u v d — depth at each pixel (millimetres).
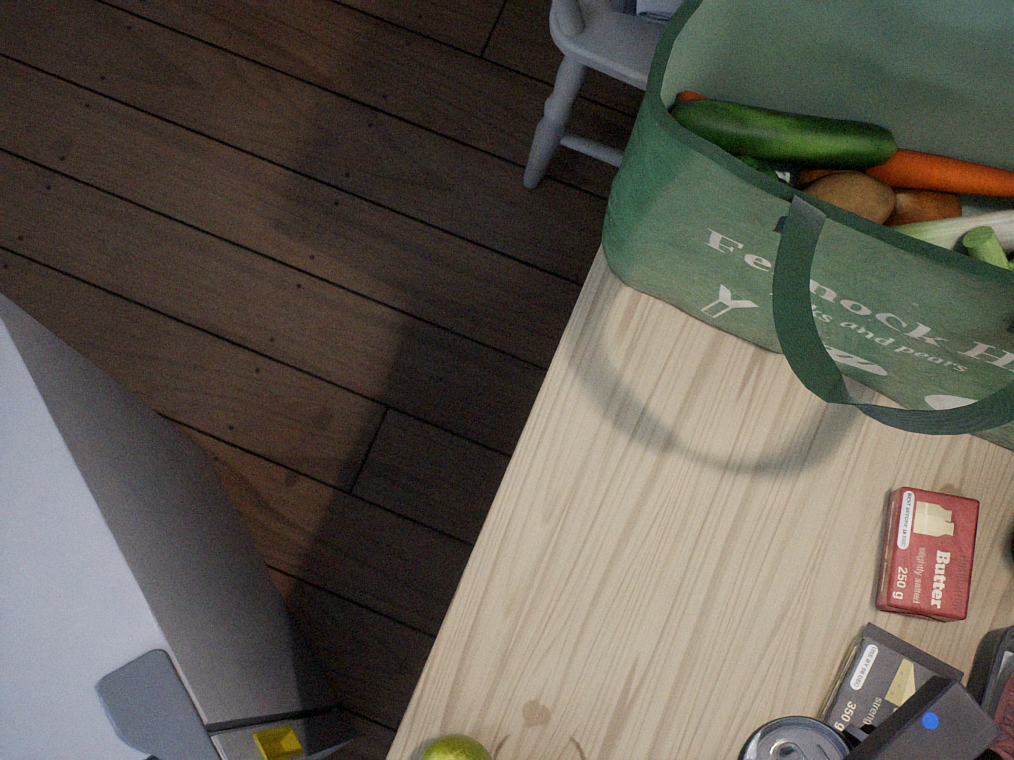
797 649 1144
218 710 1086
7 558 1056
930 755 574
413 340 1972
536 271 1993
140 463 1357
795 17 1058
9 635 1044
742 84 1185
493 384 1959
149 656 1031
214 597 1351
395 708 1866
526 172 1979
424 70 2058
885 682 1106
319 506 1923
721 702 1136
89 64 2061
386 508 1923
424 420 1948
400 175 2024
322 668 1877
